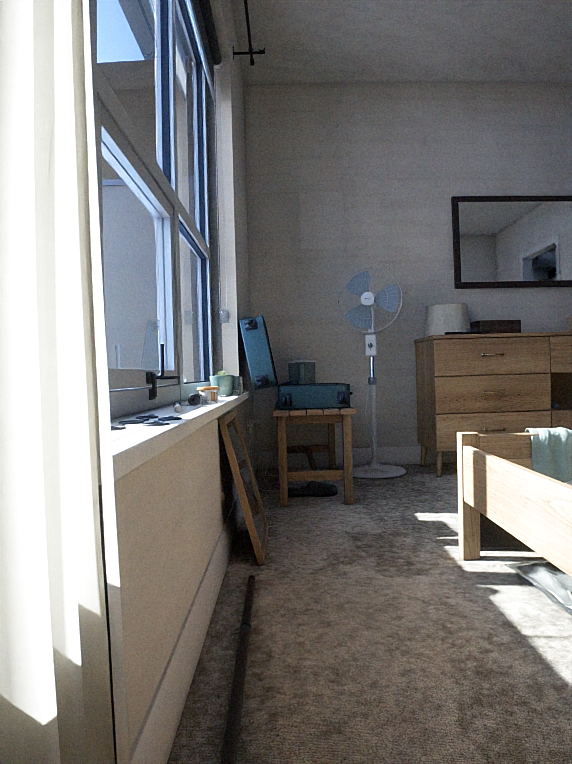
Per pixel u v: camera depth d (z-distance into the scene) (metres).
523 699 0.970
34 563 0.209
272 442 3.567
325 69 3.375
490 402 3.072
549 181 3.556
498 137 3.550
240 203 2.993
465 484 1.696
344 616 1.356
